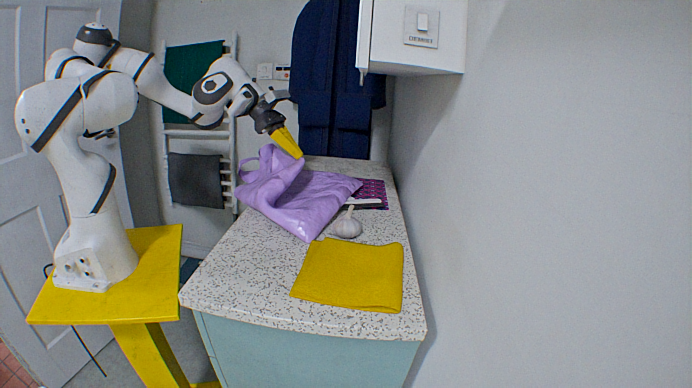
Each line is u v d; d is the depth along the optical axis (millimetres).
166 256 545
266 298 432
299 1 1263
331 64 1240
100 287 396
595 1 106
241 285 453
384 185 942
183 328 1253
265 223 660
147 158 1580
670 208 70
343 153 1417
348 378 457
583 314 121
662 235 73
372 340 413
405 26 366
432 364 384
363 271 500
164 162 1544
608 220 114
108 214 420
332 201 697
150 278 470
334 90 1346
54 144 302
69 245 375
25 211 611
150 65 617
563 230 159
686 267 56
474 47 339
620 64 98
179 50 1292
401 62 389
